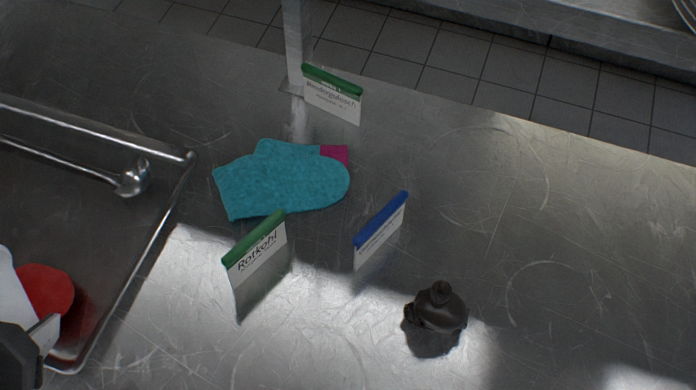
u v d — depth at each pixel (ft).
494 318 2.718
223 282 2.799
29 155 3.145
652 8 1.914
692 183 3.091
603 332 2.684
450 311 2.510
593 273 2.831
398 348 2.647
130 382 2.560
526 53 7.663
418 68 7.516
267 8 8.048
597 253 2.884
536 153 3.179
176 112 3.305
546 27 2.012
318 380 2.574
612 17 1.900
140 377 2.572
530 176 3.105
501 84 7.394
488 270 2.838
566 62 7.593
